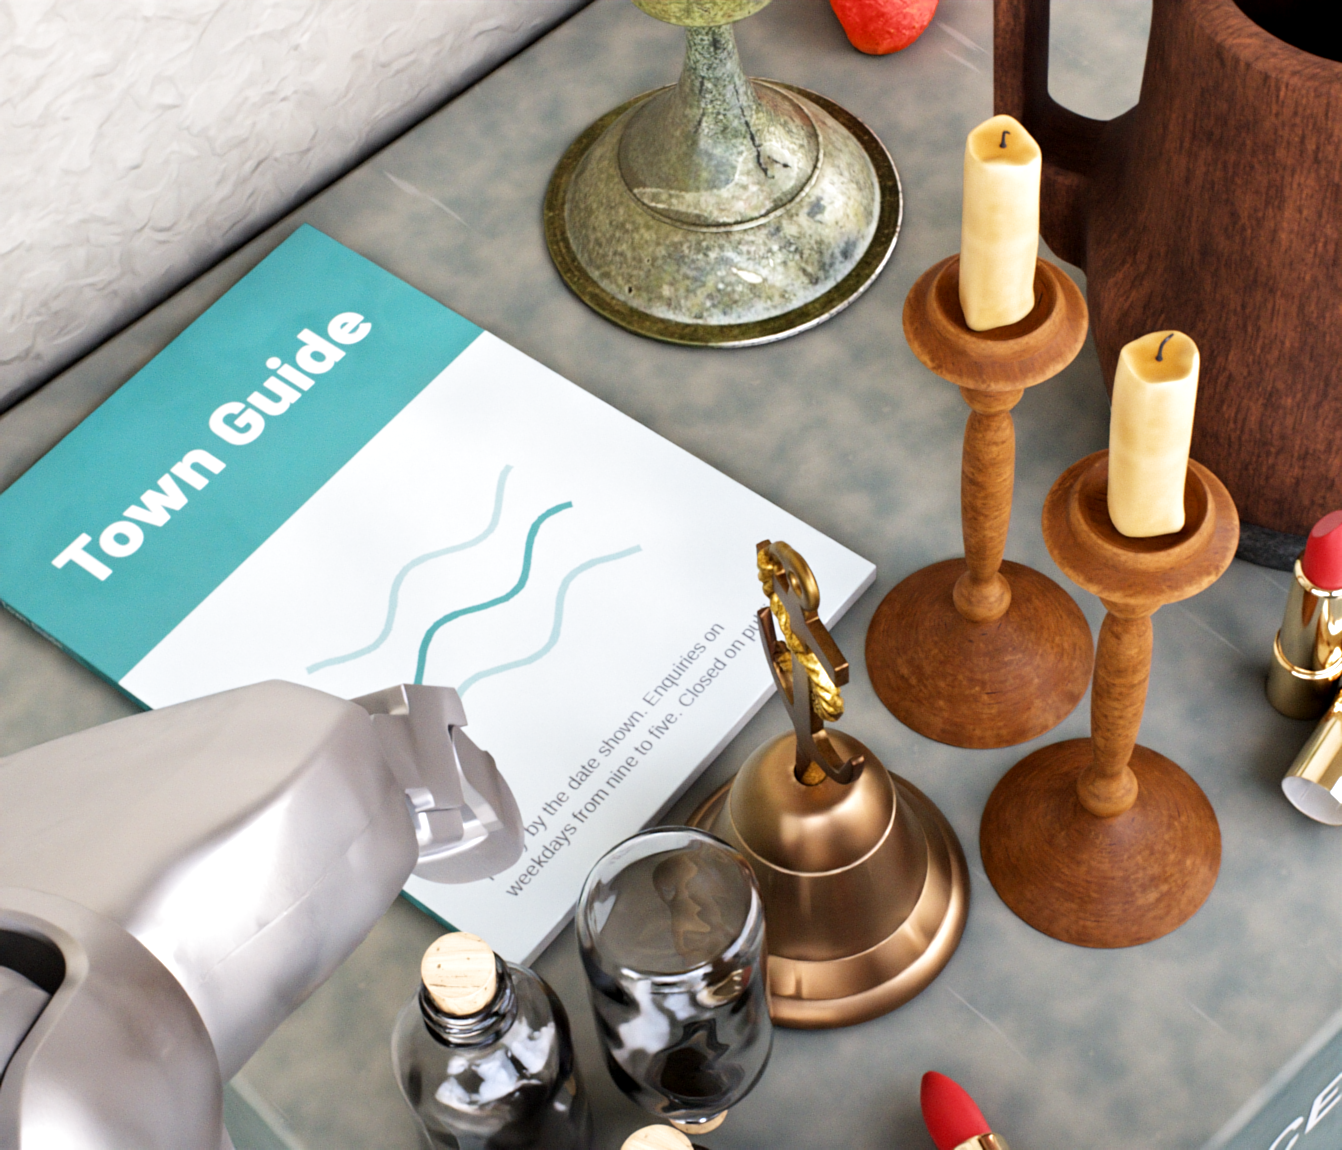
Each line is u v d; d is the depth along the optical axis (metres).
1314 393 0.652
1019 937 0.671
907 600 0.720
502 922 0.675
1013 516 0.743
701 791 0.700
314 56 0.805
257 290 0.798
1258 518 0.703
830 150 0.793
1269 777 0.692
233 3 0.768
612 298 0.791
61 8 0.723
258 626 0.730
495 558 0.738
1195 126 0.626
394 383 0.775
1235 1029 0.653
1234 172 0.623
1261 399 0.659
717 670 0.713
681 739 0.702
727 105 0.764
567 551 0.738
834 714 0.591
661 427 0.768
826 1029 0.660
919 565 0.736
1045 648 0.706
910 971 0.658
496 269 0.805
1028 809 0.680
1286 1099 0.687
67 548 0.748
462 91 0.863
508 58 0.870
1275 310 0.641
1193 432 0.682
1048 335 0.598
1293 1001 0.657
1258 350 0.652
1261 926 0.668
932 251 0.799
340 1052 0.664
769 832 0.632
